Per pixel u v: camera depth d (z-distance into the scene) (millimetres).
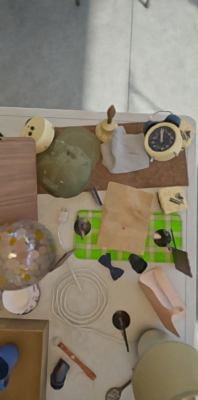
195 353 508
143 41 1615
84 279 723
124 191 741
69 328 707
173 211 701
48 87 1592
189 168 756
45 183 688
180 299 710
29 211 714
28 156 659
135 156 738
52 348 702
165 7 1641
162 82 1577
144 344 632
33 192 703
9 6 1671
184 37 1611
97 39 1625
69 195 707
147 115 780
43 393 650
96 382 688
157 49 1605
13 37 1642
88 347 700
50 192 729
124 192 740
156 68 1589
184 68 1585
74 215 747
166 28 1622
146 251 726
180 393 399
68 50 1620
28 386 686
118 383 686
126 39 1620
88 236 735
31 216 724
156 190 750
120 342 695
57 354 700
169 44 1608
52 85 1593
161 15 1635
